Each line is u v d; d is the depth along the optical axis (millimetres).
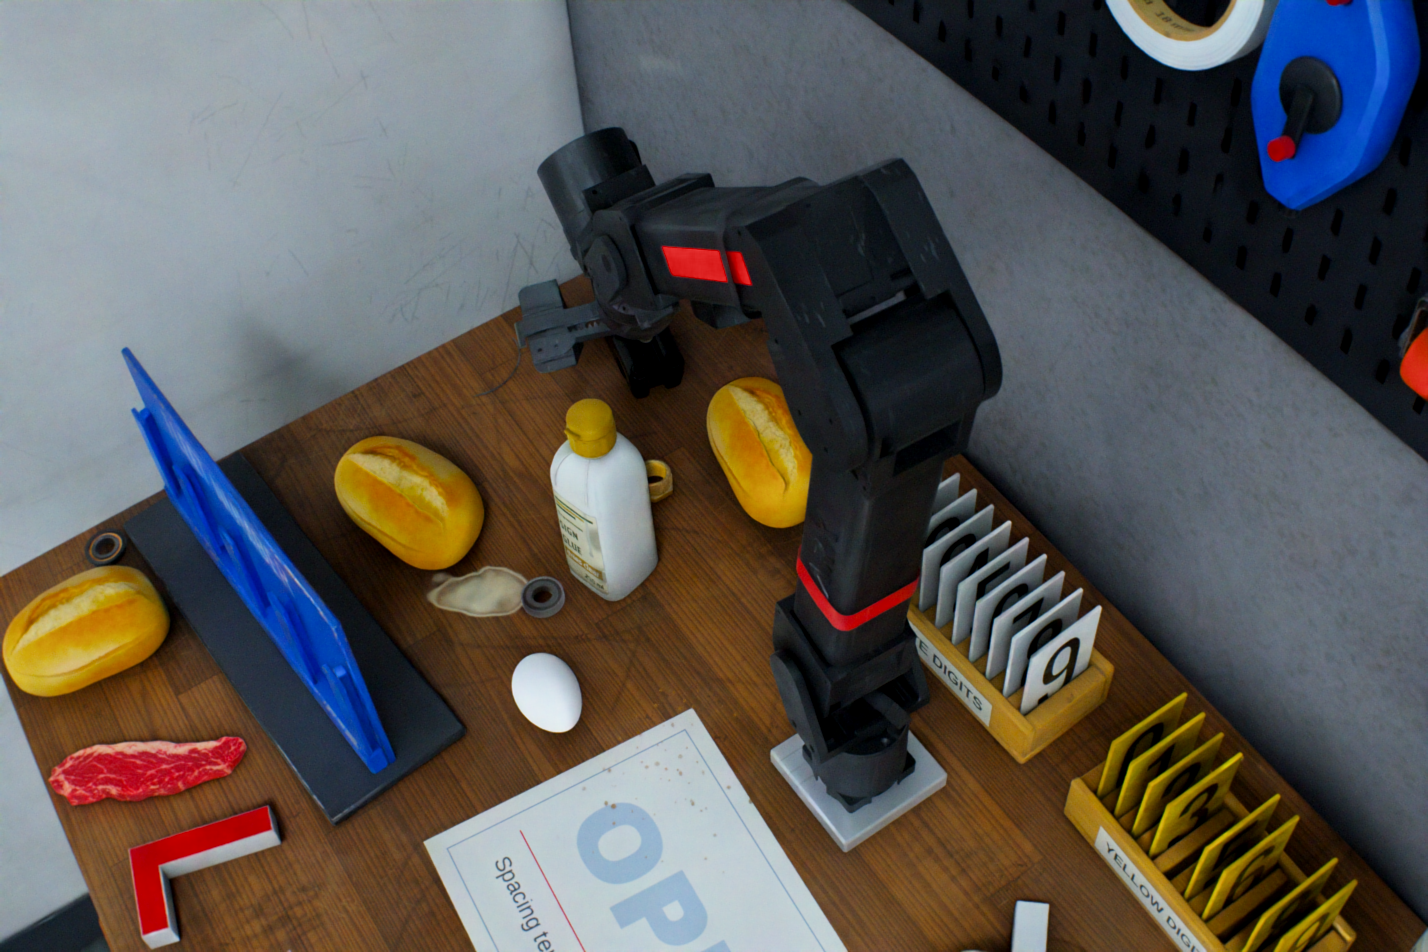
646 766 1025
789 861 976
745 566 1126
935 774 994
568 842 993
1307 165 652
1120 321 946
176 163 1318
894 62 1030
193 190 1346
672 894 966
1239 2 665
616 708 1056
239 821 992
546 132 1545
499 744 1043
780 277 678
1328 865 842
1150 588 1053
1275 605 934
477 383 1257
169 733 1060
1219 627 999
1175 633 1050
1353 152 628
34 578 1155
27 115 1202
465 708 1062
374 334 1580
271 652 1090
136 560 1160
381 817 1011
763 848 983
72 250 1308
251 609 1097
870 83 1068
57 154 1241
